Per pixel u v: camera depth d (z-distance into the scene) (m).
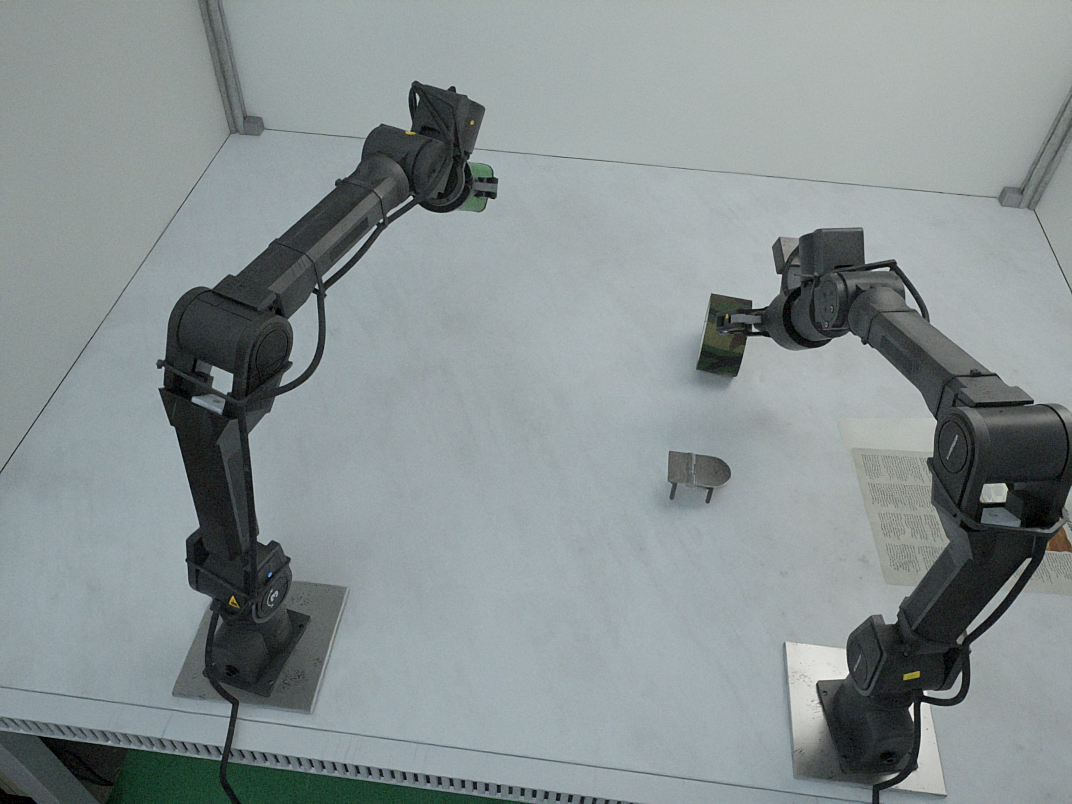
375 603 1.038
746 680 0.988
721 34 1.502
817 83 1.543
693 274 1.476
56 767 1.265
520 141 1.695
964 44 1.466
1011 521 0.693
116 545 1.081
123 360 1.296
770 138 1.628
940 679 0.842
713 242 1.538
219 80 1.644
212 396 0.773
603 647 1.010
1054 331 1.407
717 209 1.606
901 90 1.534
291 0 1.548
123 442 1.191
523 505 1.142
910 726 0.870
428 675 0.980
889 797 0.906
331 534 1.102
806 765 0.917
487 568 1.076
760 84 1.557
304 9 1.557
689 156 1.675
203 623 1.004
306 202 1.579
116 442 1.191
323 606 1.023
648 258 1.501
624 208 1.598
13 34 1.085
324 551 1.085
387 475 1.168
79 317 1.290
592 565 1.084
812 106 1.574
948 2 1.421
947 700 0.810
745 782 0.912
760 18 1.475
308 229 0.798
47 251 1.198
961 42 1.464
